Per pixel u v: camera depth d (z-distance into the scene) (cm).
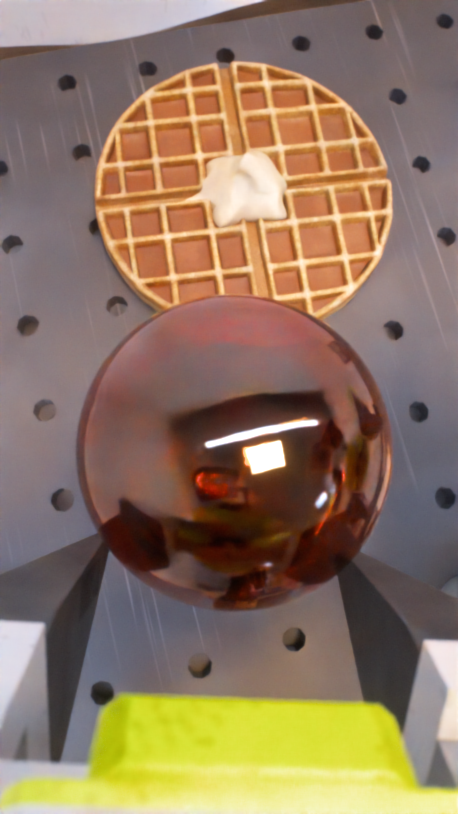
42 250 32.8
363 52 36.7
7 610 9.8
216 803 5.4
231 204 31.2
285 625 29.8
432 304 33.7
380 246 32.3
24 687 8.3
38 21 33.6
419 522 31.3
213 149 33.4
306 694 29.3
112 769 5.6
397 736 6.5
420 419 33.5
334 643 29.8
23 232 32.9
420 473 31.8
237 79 33.8
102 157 32.2
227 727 6.1
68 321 32.1
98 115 34.6
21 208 33.2
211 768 5.6
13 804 5.3
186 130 33.5
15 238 33.2
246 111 33.4
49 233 33.0
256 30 36.5
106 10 33.5
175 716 6.2
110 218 32.1
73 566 12.3
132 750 5.7
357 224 33.0
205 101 33.9
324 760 5.8
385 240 32.5
